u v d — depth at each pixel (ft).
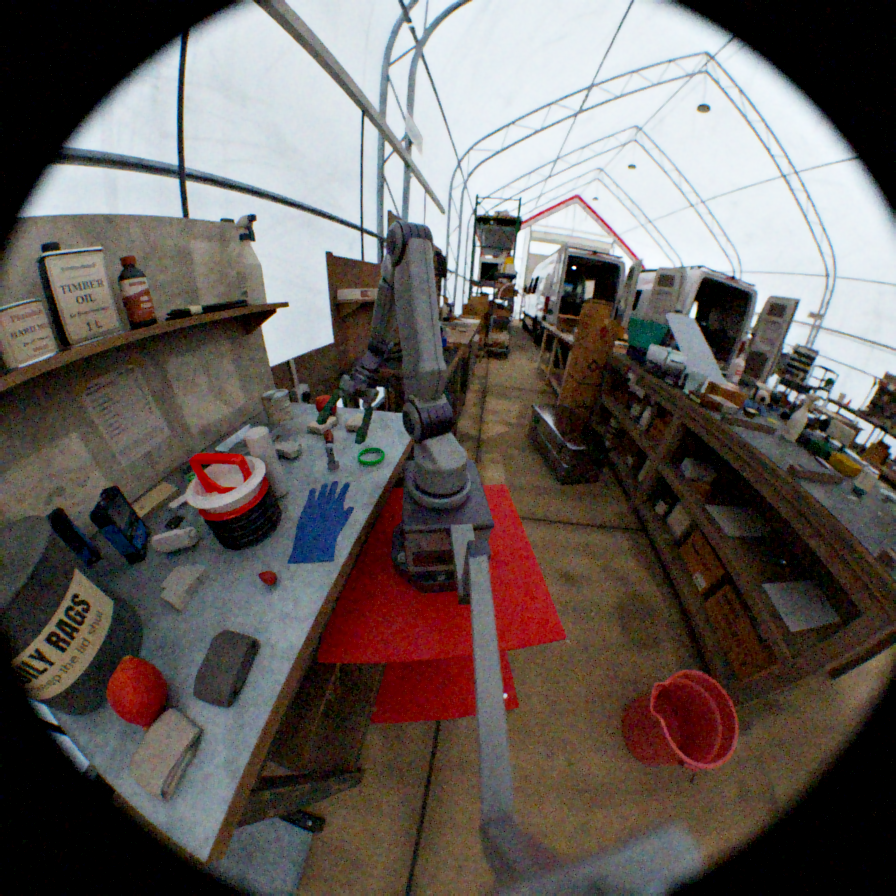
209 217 2.370
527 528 5.283
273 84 2.162
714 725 1.728
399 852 1.301
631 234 35.672
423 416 1.420
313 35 1.516
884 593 0.853
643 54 6.613
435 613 1.646
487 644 0.691
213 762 0.507
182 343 1.748
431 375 1.345
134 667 0.552
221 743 0.570
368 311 5.230
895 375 7.000
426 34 3.537
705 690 2.027
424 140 8.629
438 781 1.940
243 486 1.243
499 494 2.717
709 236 21.906
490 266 23.045
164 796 0.336
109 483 1.269
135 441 1.463
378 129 3.966
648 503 5.418
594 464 6.317
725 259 22.416
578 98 10.552
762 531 3.150
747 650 2.257
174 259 1.459
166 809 0.311
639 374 5.839
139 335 1.097
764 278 18.179
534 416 7.851
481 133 11.888
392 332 1.781
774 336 11.802
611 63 7.418
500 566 1.991
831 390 12.563
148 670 0.587
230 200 2.554
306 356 3.563
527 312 30.524
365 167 5.438
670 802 1.472
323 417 1.915
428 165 9.914
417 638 1.495
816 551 1.660
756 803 1.089
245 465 1.262
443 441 1.509
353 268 4.295
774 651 1.784
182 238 1.457
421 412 1.418
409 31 3.859
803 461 2.420
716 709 1.828
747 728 1.889
